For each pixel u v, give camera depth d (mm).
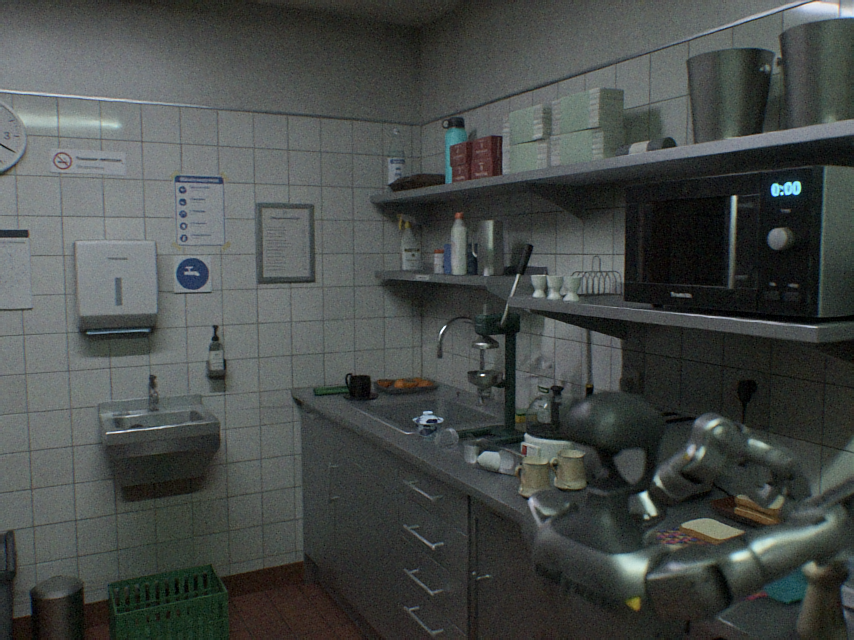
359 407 2960
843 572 1154
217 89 3127
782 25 1849
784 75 1596
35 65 2815
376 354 3550
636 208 1749
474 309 3207
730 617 1271
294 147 3294
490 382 2383
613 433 985
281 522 3396
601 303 1929
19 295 2838
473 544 2080
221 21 3113
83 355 2966
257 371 3293
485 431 2516
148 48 2992
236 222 3203
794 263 1391
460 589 2145
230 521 3287
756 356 1958
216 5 3099
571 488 1909
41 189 2855
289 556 3425
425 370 3637
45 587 2795
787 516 1150
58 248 2897
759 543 936
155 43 3002
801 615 1190
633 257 1765
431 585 2306
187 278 3117
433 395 3209
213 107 3119
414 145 3560
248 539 3331
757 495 1169
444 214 3403
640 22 2275
